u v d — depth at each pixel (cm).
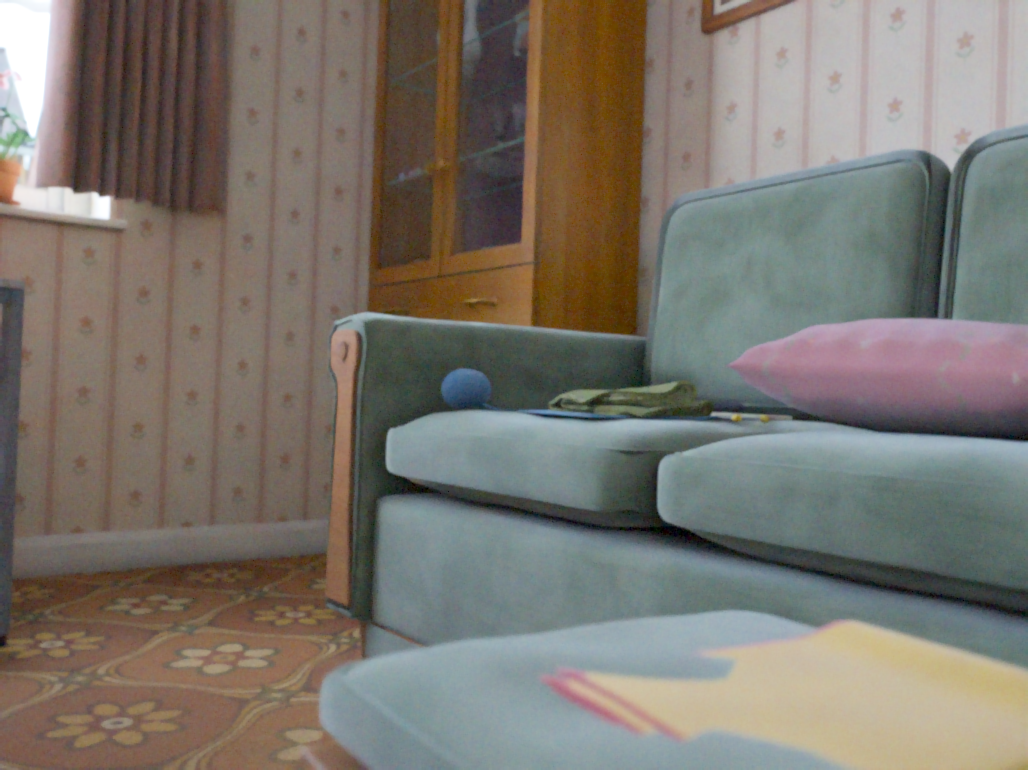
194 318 243.6
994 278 127.7
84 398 227.7
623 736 38.4
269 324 256.0
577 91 213.5
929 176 142.1
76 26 214.2
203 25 236.9
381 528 148.1
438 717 43.6
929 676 46.5
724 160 207.9
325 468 266.4
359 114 271.9
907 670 47.5
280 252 257.7
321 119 264.7
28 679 145.3
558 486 111.4
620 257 222.0
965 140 163.7
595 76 216.7
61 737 122.3
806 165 190.3
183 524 242.4
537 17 208.0
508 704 43.5
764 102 199.5
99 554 228.7
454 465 129.9
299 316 261.2
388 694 47.3
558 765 36.9
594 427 115.3
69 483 225.8
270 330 256.2
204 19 236.6
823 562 85.3
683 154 218.0
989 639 71.6
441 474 132.6
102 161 225.7
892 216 142.7
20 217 217.6
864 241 144.7
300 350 261.5
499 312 215.6
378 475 151.4
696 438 112.7
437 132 240.9
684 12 219.5
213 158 234.4
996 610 79.3
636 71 224.7
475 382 144.8
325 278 265.9
